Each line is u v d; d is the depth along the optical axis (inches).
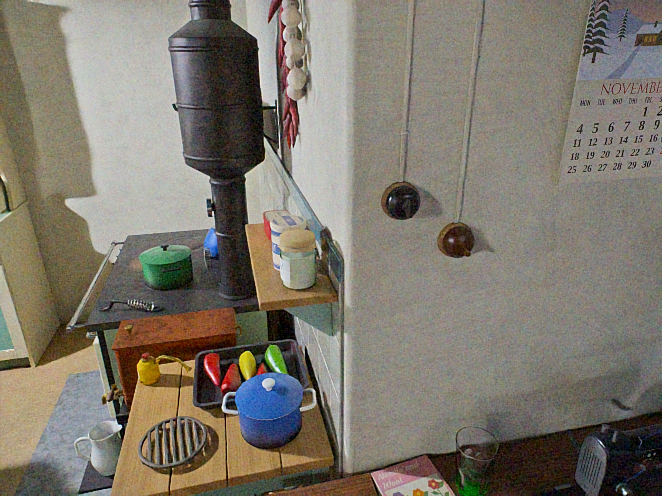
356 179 32.63
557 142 35.21
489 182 35.16
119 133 109.04
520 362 43.09
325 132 37.99
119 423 60.55
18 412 93.00
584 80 33.27
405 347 39.31
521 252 38.35
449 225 35.48
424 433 43.70
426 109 31.86
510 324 41.05
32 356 104.97
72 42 100.40
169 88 107.88
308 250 36.38
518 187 35.92
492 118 33.24
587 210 38.27
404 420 42.48
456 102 32.17
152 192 115.74
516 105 33.30
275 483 44.73
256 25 86.22
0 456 83.15
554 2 31.15
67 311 122.20
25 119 103.76
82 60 102.01
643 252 41.40
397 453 43.86
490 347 41.54
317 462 43.54
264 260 43.17
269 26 67.42
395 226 34.72
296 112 49.83
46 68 101.10
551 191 36.76
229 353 57.53
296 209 55.79
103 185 112.53
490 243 37.29
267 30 70.27
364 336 37.89
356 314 36.91
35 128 104.83
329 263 39.58
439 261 36.82
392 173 33.05
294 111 49.85
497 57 31.65
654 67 34.17
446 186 34.44
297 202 54.48
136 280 74.26
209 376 53.21
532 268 39.24
